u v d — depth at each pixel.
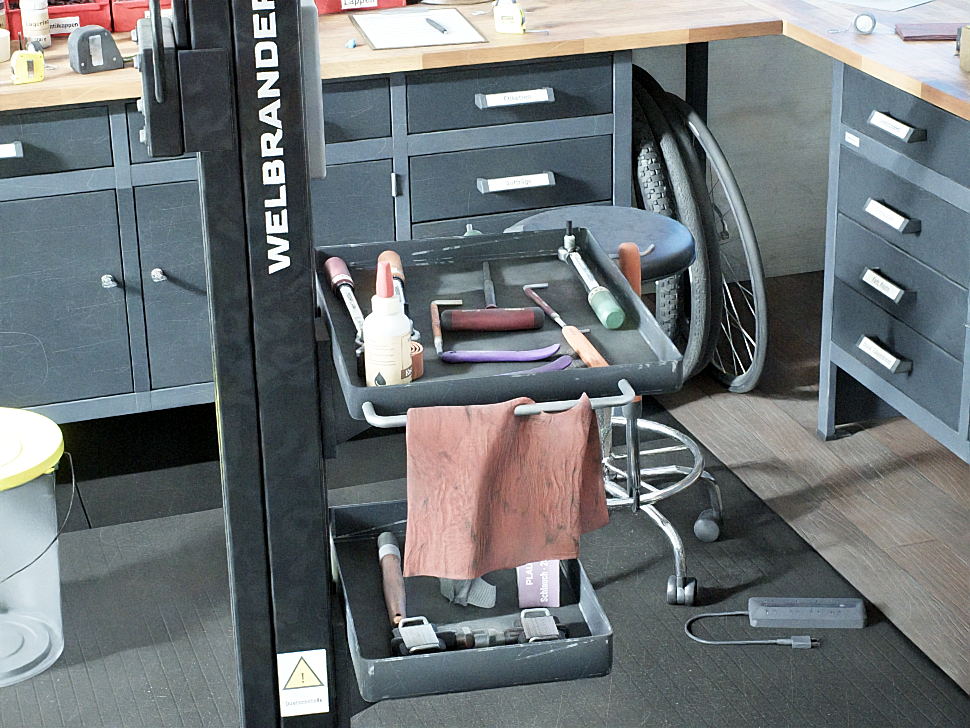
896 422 4.296
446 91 3.933
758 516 3.888
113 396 3.941
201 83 1.896
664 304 4.176
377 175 3.950
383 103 3.902
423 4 4.273
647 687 3.317
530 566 2.192
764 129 5.010
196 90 1.897
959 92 3.508
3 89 3.672
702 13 4.134
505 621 2.185
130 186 3.804
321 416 2.060
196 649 3.463
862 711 3.235
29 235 3.778
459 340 2.073
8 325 3.826
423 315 2.142
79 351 3.887
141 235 3.845
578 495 1.917
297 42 1.907
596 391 1.928
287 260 1.983
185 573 3.721
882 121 3.731
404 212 3.993
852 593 3.599
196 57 1.886
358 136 3.910
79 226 3.801
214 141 1.918
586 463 1.923
